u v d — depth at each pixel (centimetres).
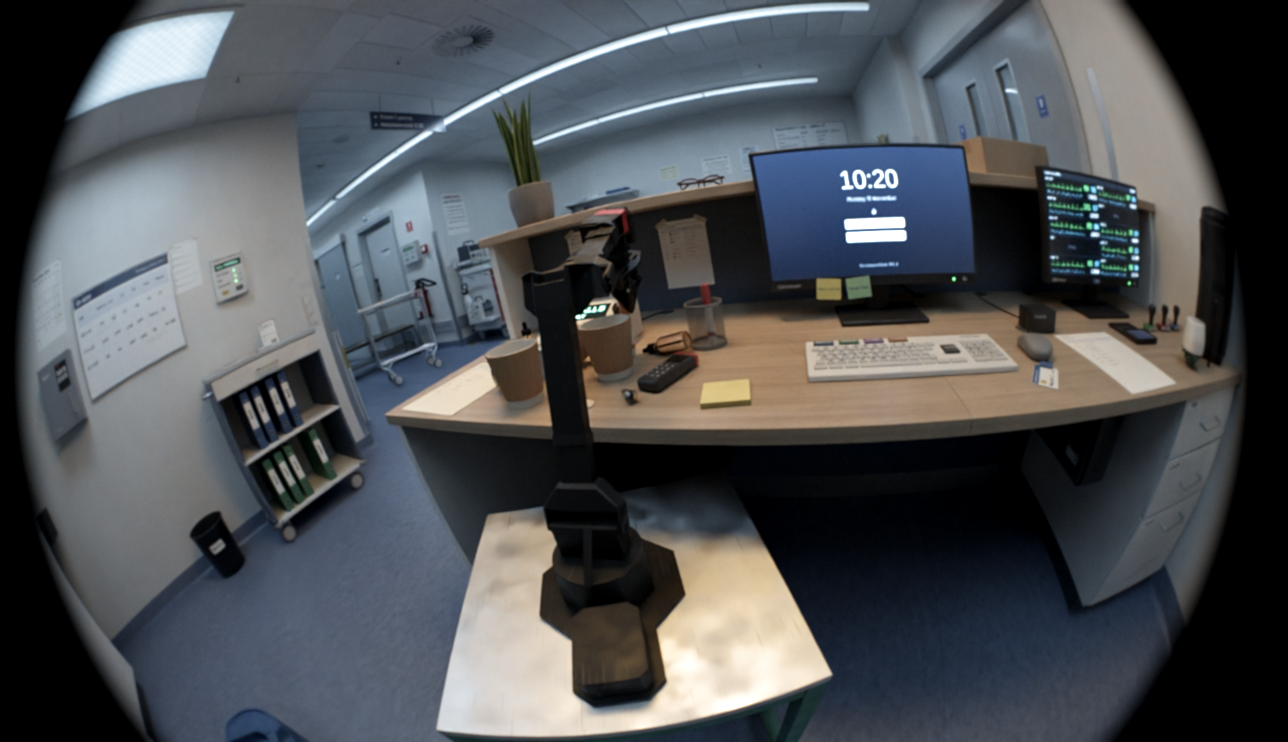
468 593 53.5
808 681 31.3
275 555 135.0
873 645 72.1
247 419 136.1
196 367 128.8
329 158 284.7
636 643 37.3
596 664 35.1
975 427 39.6
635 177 581.5
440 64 206.0
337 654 85.6
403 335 568.8
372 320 578.3
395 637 97.5
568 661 40.6
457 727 30.2
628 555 47.9
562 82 310.7
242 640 76.6
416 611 110.0
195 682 41.4
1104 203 41.1
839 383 58.4
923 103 220.9
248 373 134.2
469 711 32.8
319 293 215.0
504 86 280.7
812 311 98.0
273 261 178.9
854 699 59.6
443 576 127.7
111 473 60.0
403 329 515.0
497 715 32.5
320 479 182.7
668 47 265.3
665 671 37.5
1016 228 75.3
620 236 70.8
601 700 33.9
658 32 225.3
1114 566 29.4
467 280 488.2
